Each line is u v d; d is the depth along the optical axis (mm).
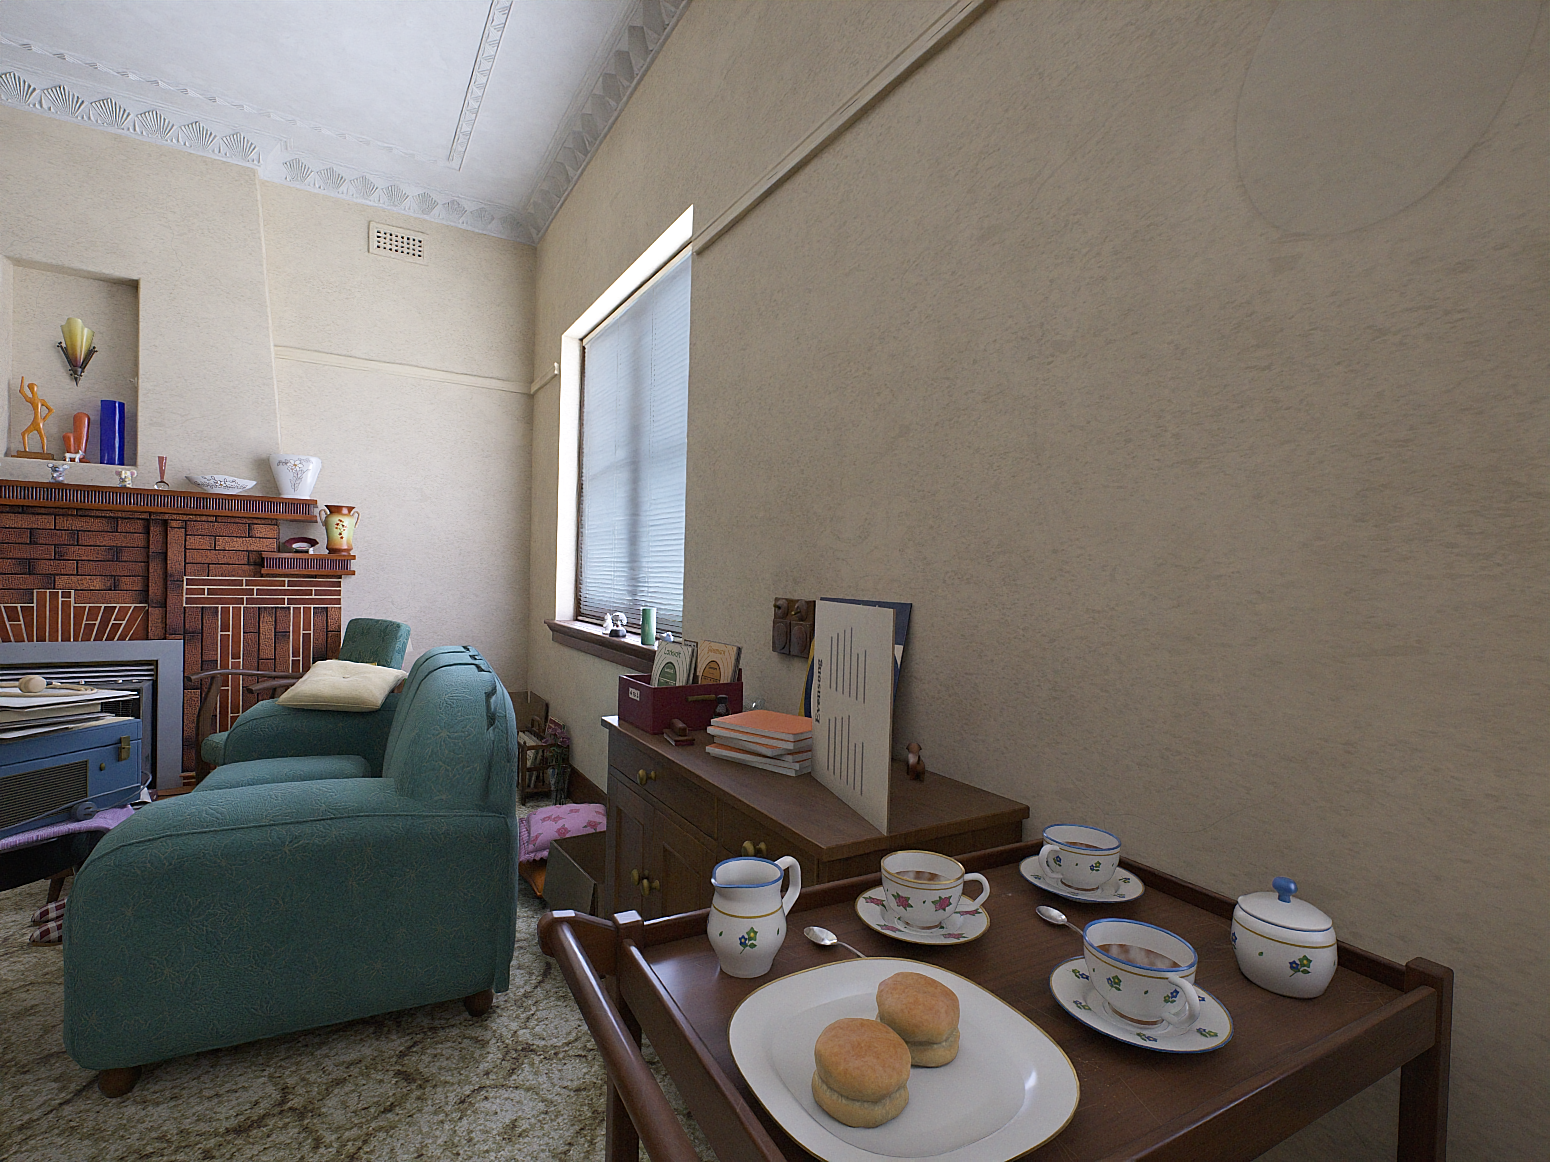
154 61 2956
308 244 3708
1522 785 702
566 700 3588
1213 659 951
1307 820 857
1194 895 865
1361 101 821
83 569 3169
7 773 1474
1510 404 713
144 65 2981
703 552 2275
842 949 741
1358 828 814
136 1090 1482
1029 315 1213
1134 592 1046
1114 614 1072
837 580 1666
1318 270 855
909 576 1457
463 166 3669
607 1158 724
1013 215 1245
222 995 1467
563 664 3645
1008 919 817
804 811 1110
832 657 1225
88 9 2685
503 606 4239
